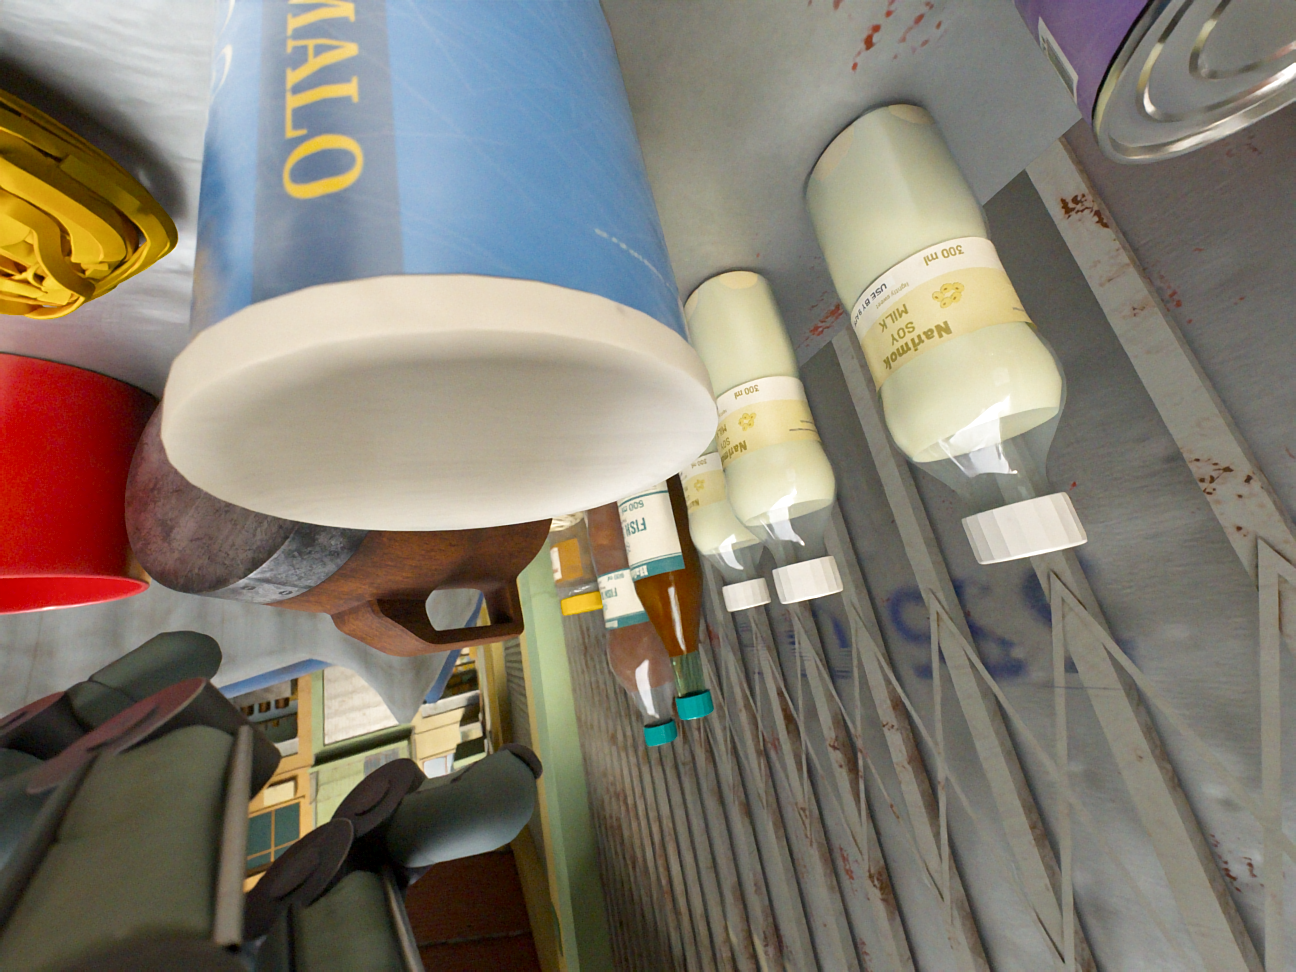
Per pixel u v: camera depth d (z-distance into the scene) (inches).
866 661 19.78
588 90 3.60
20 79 4.47
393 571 8.07
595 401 3.31
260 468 3.16
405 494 4.20
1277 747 9.78
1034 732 14.91
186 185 5.67
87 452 7.76
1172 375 10.78
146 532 7.14
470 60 2.93
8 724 3.17
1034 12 4.46
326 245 2.35
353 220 2.40
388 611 8.38
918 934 19.63
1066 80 4.43
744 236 8.54
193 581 6.72
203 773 2.16
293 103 2.65
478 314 2.28
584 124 3.37
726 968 34.38
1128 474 12.33
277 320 2.17
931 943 19.08
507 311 2.35
